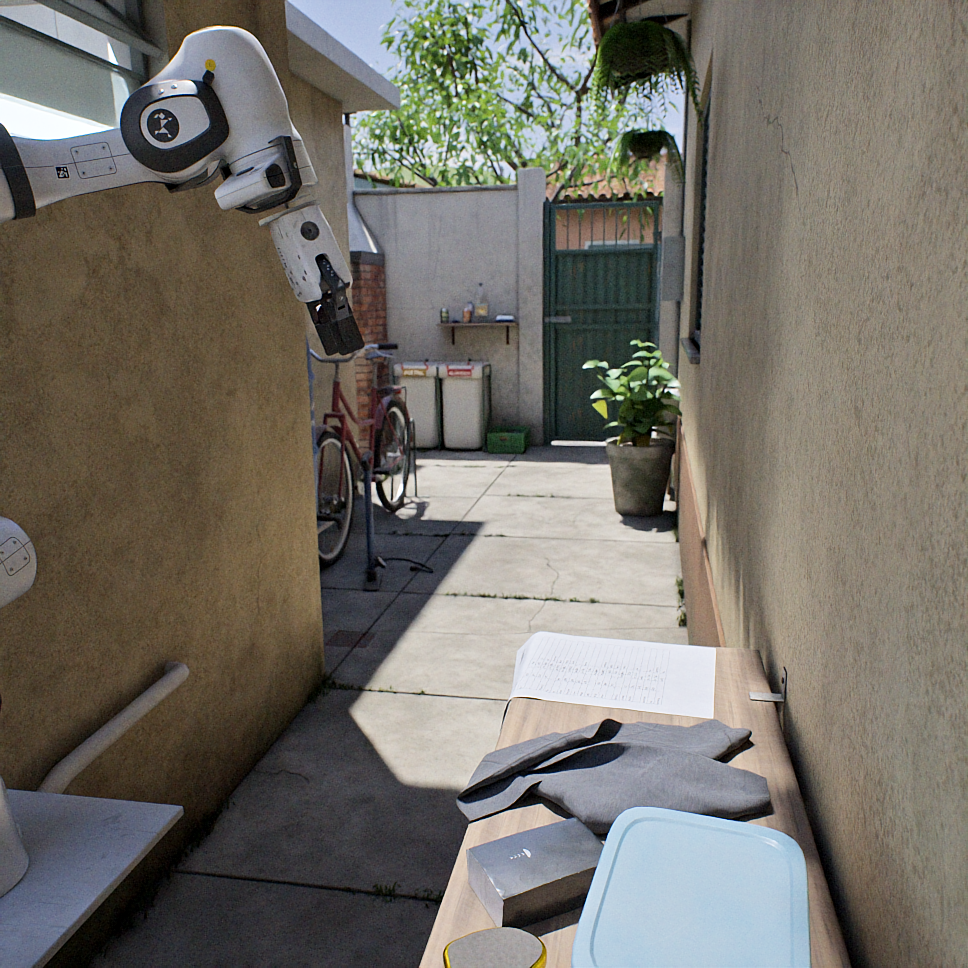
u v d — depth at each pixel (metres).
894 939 0.587
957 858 0.473
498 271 7.240
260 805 2.262
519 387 7.380
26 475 1.537
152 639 1.937
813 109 0.979
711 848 0.617
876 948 0.631
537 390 7.356
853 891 0.700
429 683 2.948
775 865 0.599
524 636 3.337
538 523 4.963
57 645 1.629
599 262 7.113
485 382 7.304
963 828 0.465
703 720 1.010
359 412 7.098
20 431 1.520
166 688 1.903
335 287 0.975
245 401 2.344
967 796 0.460
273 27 2.463
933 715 0.515
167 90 0.917
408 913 1.865
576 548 4.470
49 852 0.997
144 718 1.916
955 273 0.498
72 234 1.641
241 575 2.348
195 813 2.147
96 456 1.725
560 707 1.046
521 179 7.017
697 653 1.194
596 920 0.547
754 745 0.954
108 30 1.733
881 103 0.678
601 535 4.702
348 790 2.322
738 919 0.548
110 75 1.848
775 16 1.344
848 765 0.724
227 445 2.251
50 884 0.944
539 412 7.393
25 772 1.558
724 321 2.125
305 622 2.795
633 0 4.952
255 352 2.395
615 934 0.537
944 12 0.536
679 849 0.616
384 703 2.808
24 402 1.527
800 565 0.971
